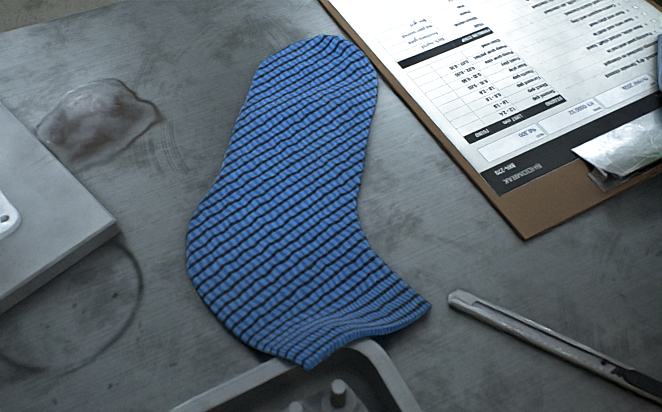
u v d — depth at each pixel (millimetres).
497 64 464
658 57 457
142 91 454
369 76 455
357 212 392
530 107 439
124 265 371
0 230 362
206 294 354
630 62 464
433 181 406
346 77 455
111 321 351
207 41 485
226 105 446
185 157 419
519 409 322
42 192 384
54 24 497
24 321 351
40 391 328
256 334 336
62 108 445
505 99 443
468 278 365
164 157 419
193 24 497
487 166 409
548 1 506
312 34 490
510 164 409
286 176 403
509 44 476
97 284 364
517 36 482
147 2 513
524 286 362
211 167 414
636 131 421
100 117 440
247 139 420
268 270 363
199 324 349
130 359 338
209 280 359
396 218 389
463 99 444
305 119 429
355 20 494
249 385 307
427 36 482
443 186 404
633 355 338
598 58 467
